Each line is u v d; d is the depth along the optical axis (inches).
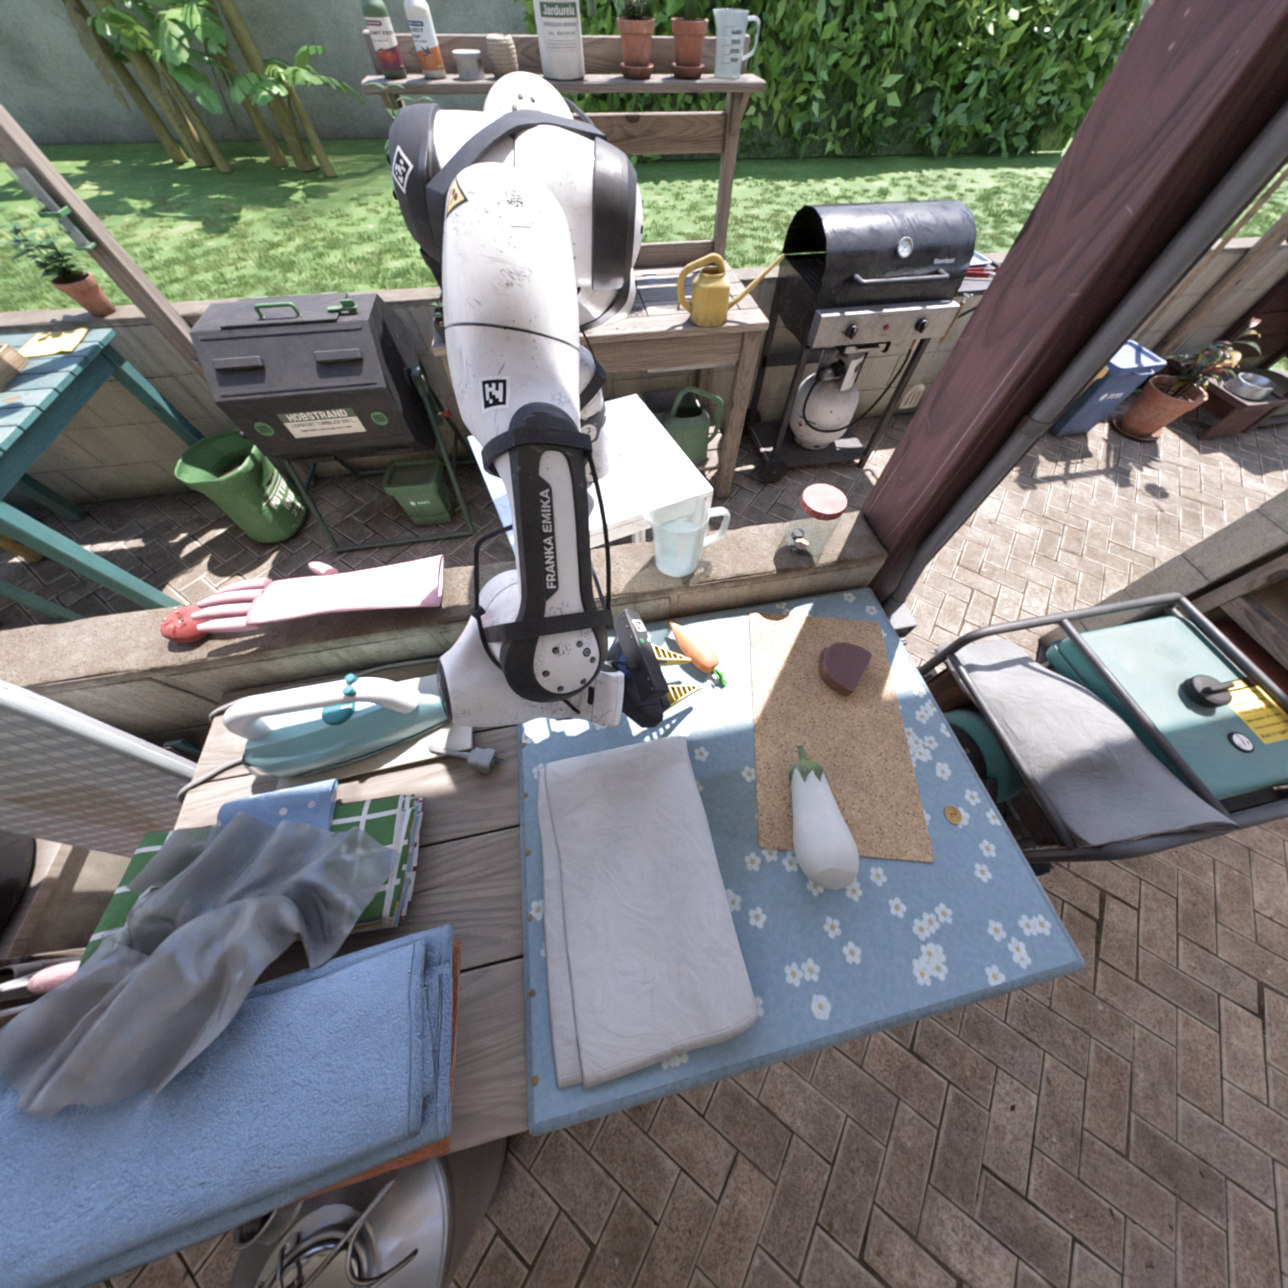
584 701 19.27
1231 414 93.77
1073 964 20.08
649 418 41.35
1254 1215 37.99
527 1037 18.43
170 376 67.32
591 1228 36.88
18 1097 13.21
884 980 19.61
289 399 54.67
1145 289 15.89
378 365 55.09
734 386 66.00
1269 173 13.12
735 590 29.19
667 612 29.84
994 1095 41.77
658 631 29.28
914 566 29.98
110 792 26.68
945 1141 39.99
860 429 98.91
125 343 62.79
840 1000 19.21
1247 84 12.05
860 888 21.51
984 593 74.47
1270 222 183.53
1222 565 47.59
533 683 14.09
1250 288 92.94
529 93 14.92
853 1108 41.01
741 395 67.11
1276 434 101.26
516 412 12.47
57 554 50.96
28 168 46.60
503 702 17.25
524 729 25.47
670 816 21.90
